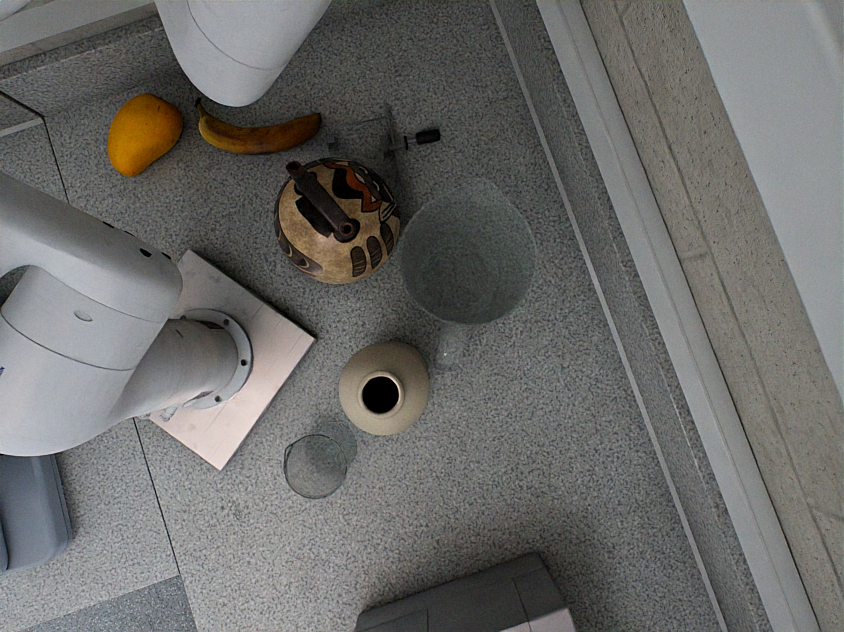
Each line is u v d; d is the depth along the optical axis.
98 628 1.503
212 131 0.651
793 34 0.068
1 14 0.252
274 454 0.650
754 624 0.550
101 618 1.505
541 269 0.665
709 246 0.435
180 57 0.347
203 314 0.635
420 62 0.685
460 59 0.685
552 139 0.649
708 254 0.440
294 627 0.635
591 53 0.501
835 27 0.063
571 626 0.499
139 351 0.376
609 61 0.492
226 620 0.636
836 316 0.076
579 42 0.502
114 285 0.337
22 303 0.333
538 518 0.643
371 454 0.650
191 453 0.651
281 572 0.640
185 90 0.684
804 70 0.068
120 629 1.502
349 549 0.642
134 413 0.435
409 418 0.464
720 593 0.611
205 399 0.627
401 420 0.459
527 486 0.646
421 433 0.651
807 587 0.463
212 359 0.553
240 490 0.647
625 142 0.495
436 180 0.674
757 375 0.430
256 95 0.374
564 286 0.663
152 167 0.677
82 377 0.345
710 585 0.632
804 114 0.070
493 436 0.650
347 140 0.678
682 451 0.581
